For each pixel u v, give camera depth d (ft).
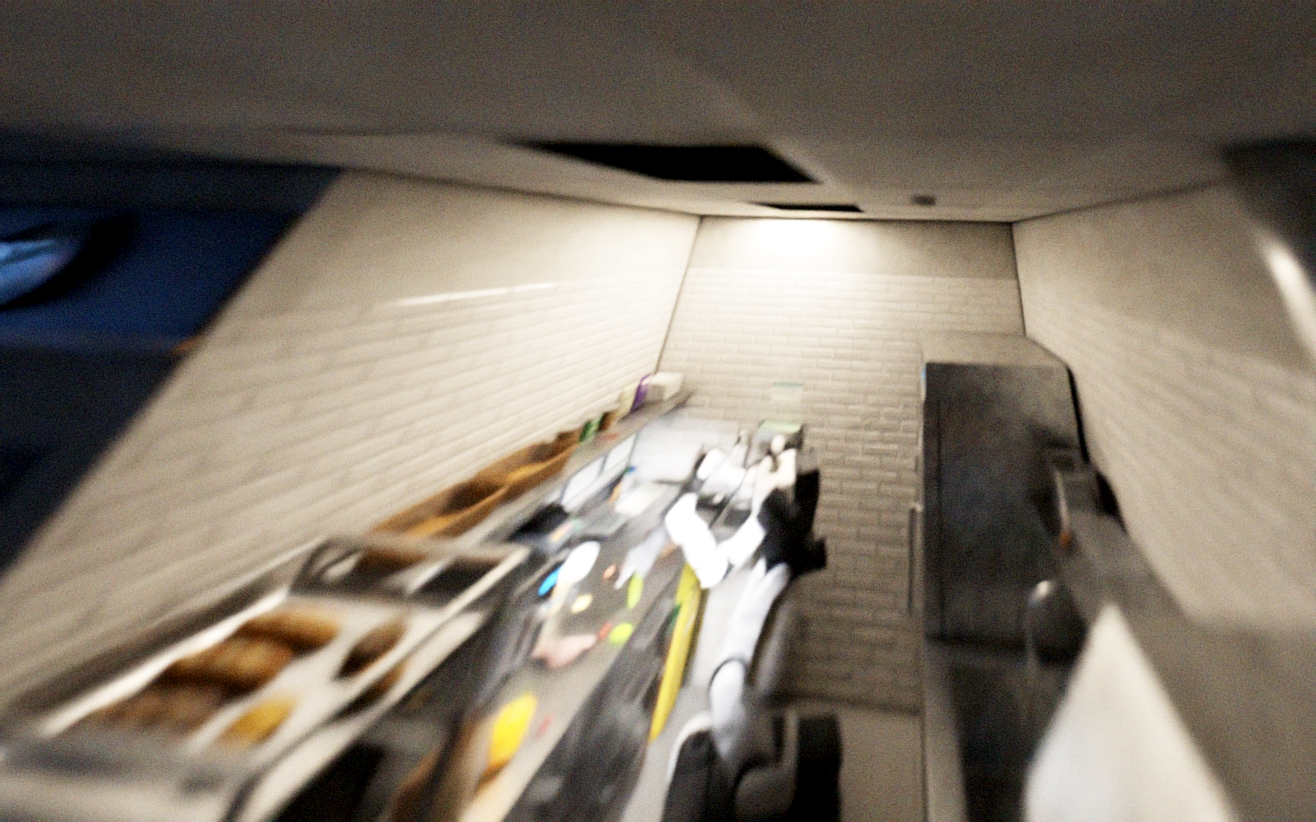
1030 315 7.667
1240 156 2.014
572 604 4.685
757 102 1.588
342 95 1.650
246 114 1.981
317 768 2.128
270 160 3.402
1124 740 1.548
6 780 2.069
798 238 9.288
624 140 2.237
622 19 0.986
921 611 4.607
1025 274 8.022
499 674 3.767
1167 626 1.853
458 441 4.492
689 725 4.968
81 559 2.438
